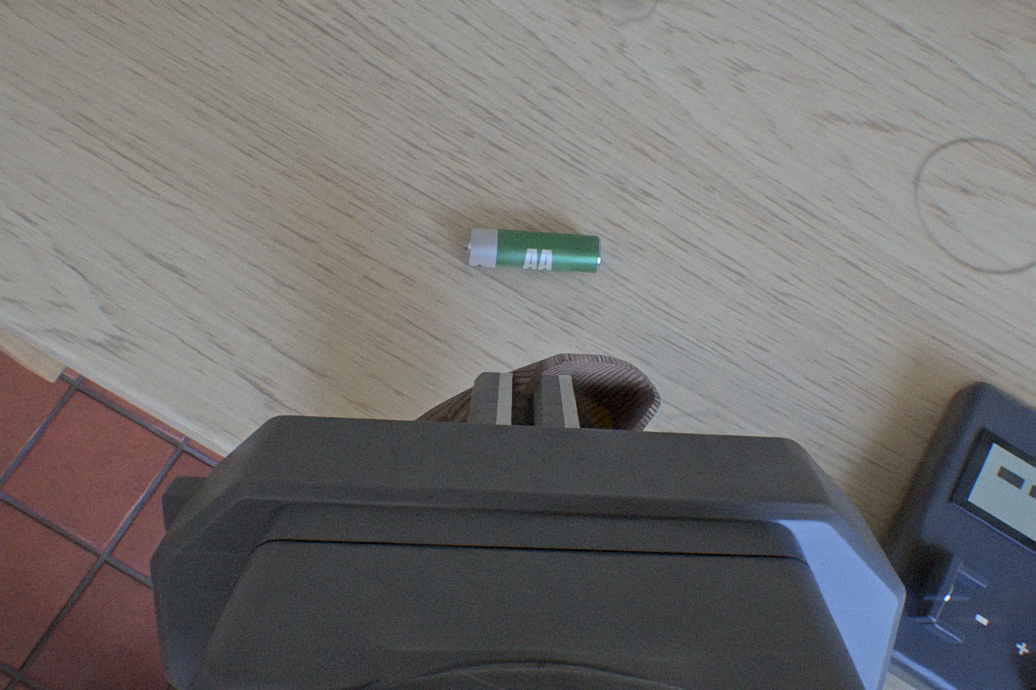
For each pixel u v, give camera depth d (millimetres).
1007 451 335
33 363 1112
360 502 142
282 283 350
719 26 407
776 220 381
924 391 364
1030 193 398
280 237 356
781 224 380
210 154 363
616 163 381
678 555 134
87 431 1167
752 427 352
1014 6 428
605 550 134
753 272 372
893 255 382
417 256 359
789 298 371
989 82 413
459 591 124
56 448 1157
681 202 379
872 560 147
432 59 387
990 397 342
